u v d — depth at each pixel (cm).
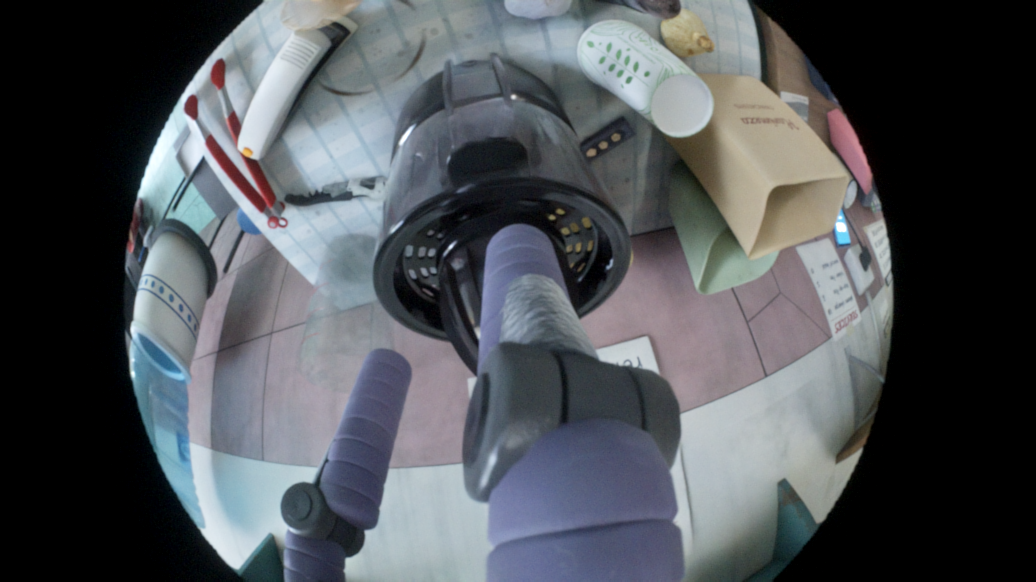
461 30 20.4
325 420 42.4
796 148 16.2
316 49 13.3
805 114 24.1
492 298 5.0
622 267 20.2
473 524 32.0
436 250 19.5
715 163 22.4
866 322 26.7
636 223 43.0
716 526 24.8
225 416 46.9
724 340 35.9
